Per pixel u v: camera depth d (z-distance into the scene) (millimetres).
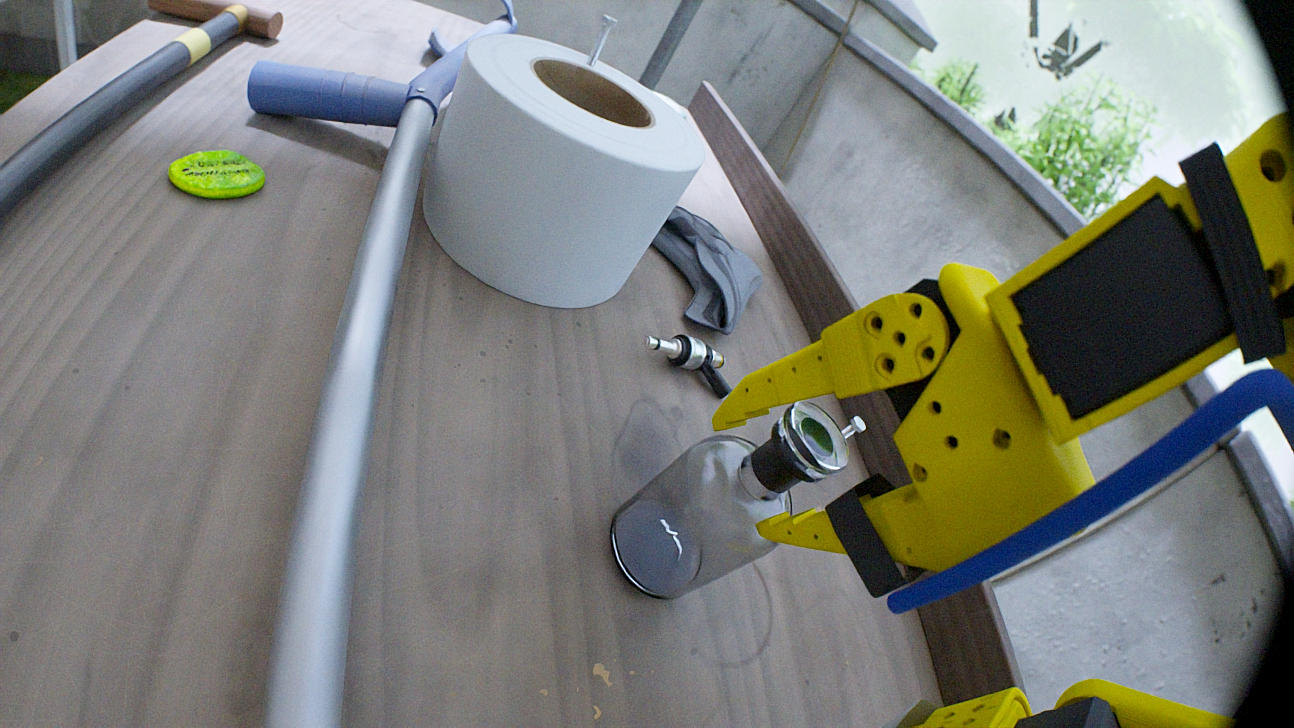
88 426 162
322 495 148
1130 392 54
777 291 450
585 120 242
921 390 102
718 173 590
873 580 117
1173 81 4545
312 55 404
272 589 159
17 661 106
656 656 196
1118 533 561
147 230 227
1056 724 76
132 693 120
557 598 198
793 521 145
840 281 402
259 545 166
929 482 95
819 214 1452
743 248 478
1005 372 81
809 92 1569
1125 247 53
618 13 1410
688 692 190
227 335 212
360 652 158
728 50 1489
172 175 246
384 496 197
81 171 230
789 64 1512
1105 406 58
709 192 535
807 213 1505
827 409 362
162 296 209
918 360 98
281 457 190
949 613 246
